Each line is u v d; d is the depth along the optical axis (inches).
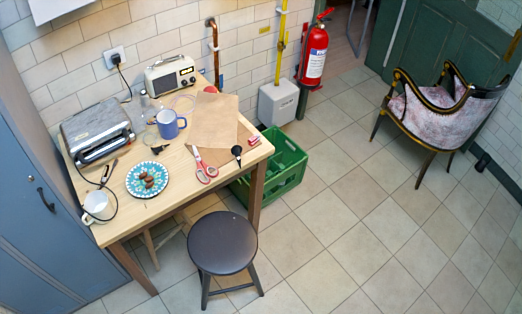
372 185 79.60
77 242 43.74
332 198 77.18
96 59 44.99
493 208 74.84
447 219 73.21
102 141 43.40
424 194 77.98
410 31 86.09
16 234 34.51
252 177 53.74
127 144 47.59
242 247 50.79
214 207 75.25
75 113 49.08
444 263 65.84
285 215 74.29
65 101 46.26
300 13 64.32
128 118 44.86
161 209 41.08
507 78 53.97
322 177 80.89
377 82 105.98
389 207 75.64
